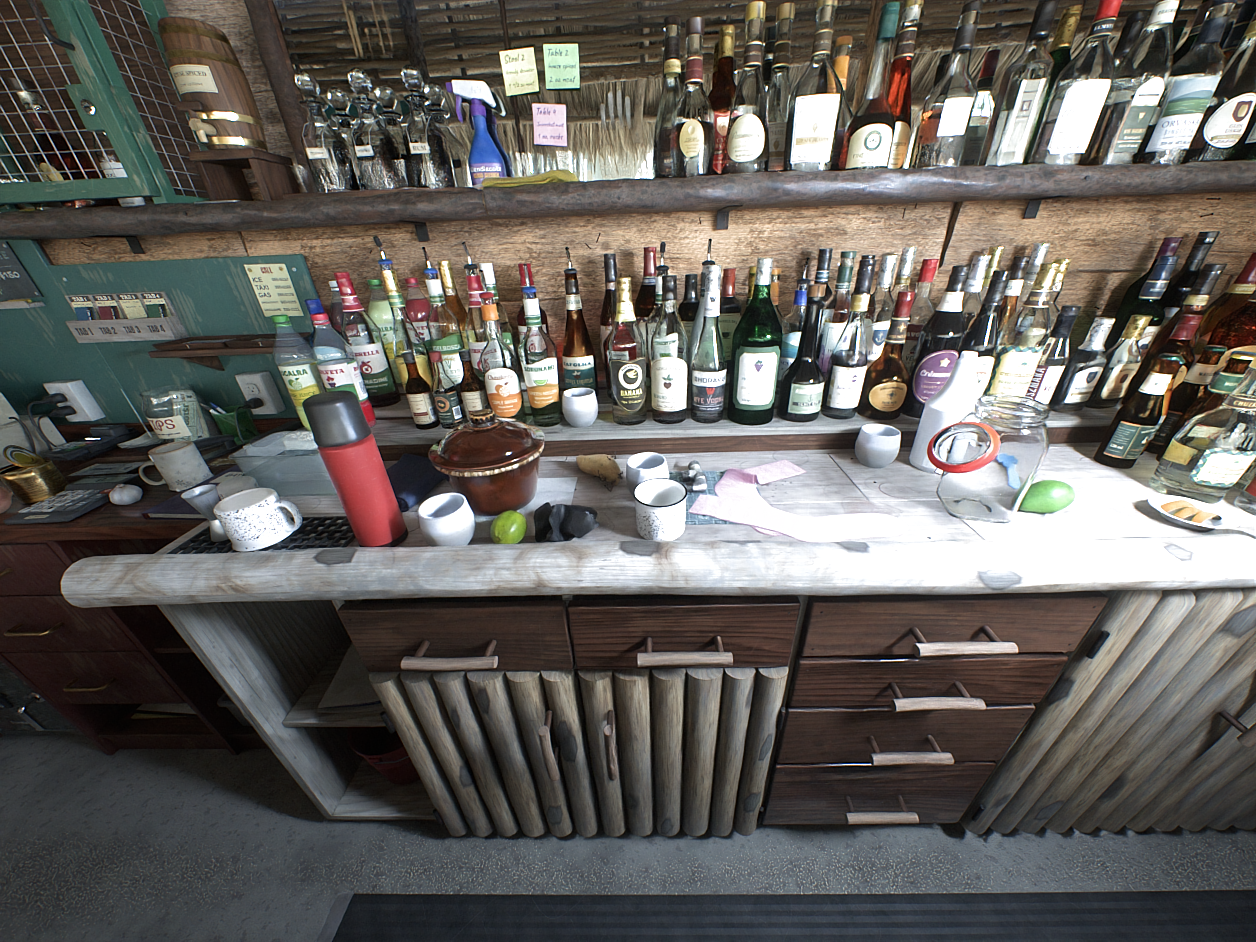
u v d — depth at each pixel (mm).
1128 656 741
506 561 611
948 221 1123
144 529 900
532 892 1041
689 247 1132
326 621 1111
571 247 1138
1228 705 806
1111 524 724
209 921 1011
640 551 609
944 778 952
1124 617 692
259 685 916
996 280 888
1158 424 896
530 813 1017
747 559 600
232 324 1196
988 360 939
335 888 1059
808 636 736
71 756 1364
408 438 1008
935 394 871
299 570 623
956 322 900
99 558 650
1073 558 591
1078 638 733
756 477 867
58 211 892
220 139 917
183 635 783
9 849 1147
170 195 909
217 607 831
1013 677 784
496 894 1039
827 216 1098
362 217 892
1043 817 1000
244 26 936
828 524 747
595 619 721
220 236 1137
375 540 709
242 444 1276
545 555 614
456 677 790
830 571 592
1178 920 954
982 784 963
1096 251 1126
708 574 596
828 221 1103
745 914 991
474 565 612
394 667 786
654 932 970
